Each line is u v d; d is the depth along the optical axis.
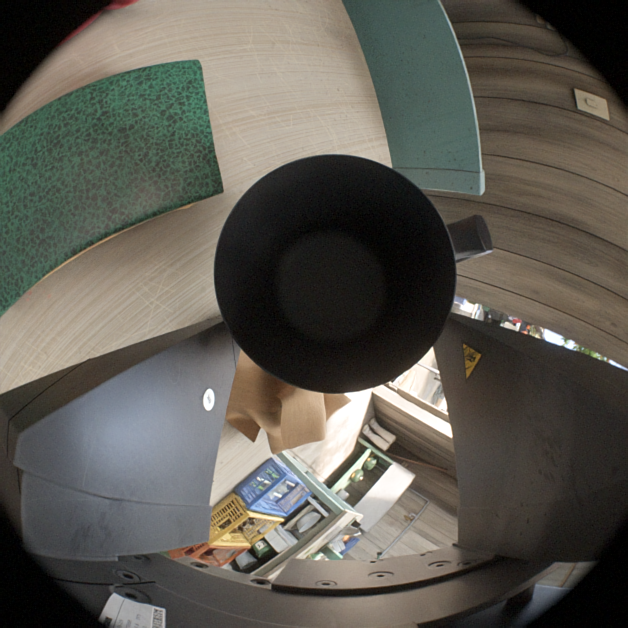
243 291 0.099
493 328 0.058
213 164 0.091
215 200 0.139
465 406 0.061
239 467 0.239
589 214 0.353
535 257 0.613
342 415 2.157
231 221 0.079
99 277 0.103
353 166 0.079
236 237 0.086
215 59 0.088
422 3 0.072
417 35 0.118
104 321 0.112
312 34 0.112
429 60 0.139
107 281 0.107
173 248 0.131
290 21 0.094
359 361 0.103
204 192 0.094
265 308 0.129
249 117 0.127
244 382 0.172
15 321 0.062
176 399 0.052
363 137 0.202
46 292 0.078
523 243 0.626
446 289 0.079
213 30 0.070
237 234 0.086
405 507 2.200
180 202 0.088
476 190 0.222
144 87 0.051
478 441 0.050
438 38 0.108
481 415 0.051
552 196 0.441
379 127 0.210
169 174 0.079
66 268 0.085
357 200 0.105
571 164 0.317
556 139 0.309
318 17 0.102
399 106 0.212
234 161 0.136
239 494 1.118
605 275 0.384
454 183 0.238
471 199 0.694
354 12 0.123
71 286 0.090
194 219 0.134
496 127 0.445
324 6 0.095
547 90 0.215
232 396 0.161
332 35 0.122
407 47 0.139
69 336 0.095
